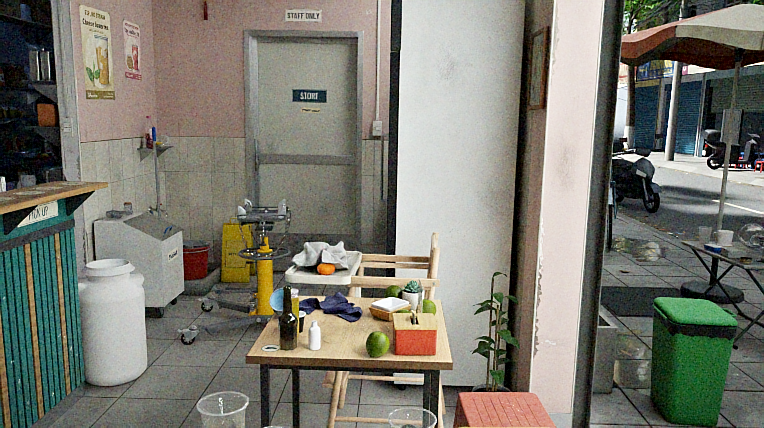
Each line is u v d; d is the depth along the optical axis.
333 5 4.968
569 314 2.681
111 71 4.317
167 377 3.284
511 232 2.999
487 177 2.955
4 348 2.415
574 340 2.701
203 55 5.059
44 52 3.841
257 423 2.817
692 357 2.799
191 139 5.182
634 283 5.331
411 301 2.194
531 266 2.753
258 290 4.029
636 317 4.420
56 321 2.777
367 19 4.981
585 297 2.722
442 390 3.189
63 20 3.773
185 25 5.021
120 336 3.098
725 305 4.742
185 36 5.036
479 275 3.040
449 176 2.958
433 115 2.909
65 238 2.843
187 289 4.736
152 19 5.018
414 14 2.831
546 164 2.570
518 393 2.167
